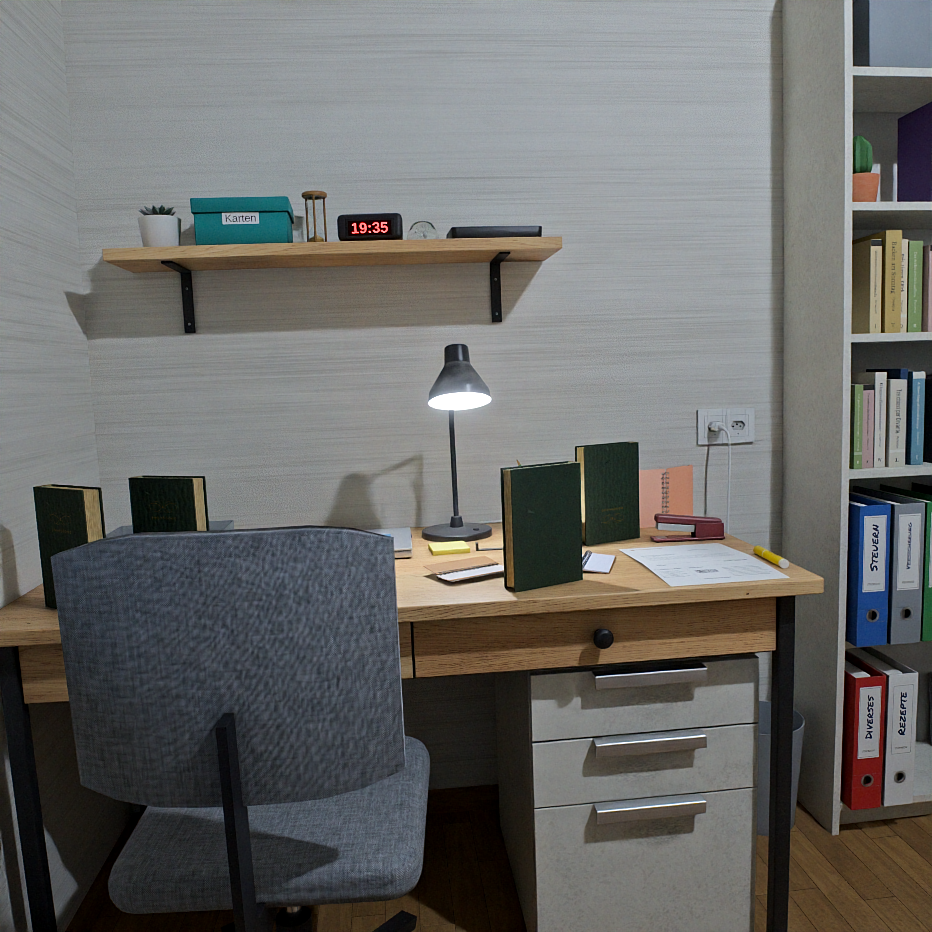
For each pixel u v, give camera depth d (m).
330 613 0.956
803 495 1.964
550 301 1.959
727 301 2.003
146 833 1.158
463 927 1.633
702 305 1.997
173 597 0.933
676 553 1.581
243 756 0.965
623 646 1.391
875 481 2.078
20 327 1.519
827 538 1.862
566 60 1.896
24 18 1.579
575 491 1.400
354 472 1.961
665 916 1.507
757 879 1.746
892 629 1.809
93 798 1.753
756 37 1.934
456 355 1.608
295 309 1.902
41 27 1.661
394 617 0.981
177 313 1.877
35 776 1.329
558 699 1.435
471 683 2.052
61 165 1.749
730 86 1.941
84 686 0.969
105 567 0.935
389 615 0.979
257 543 0.928
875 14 1.699
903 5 1.702
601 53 1.902
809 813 1.995
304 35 1.832
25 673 1.295
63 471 1.692
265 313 1.897
